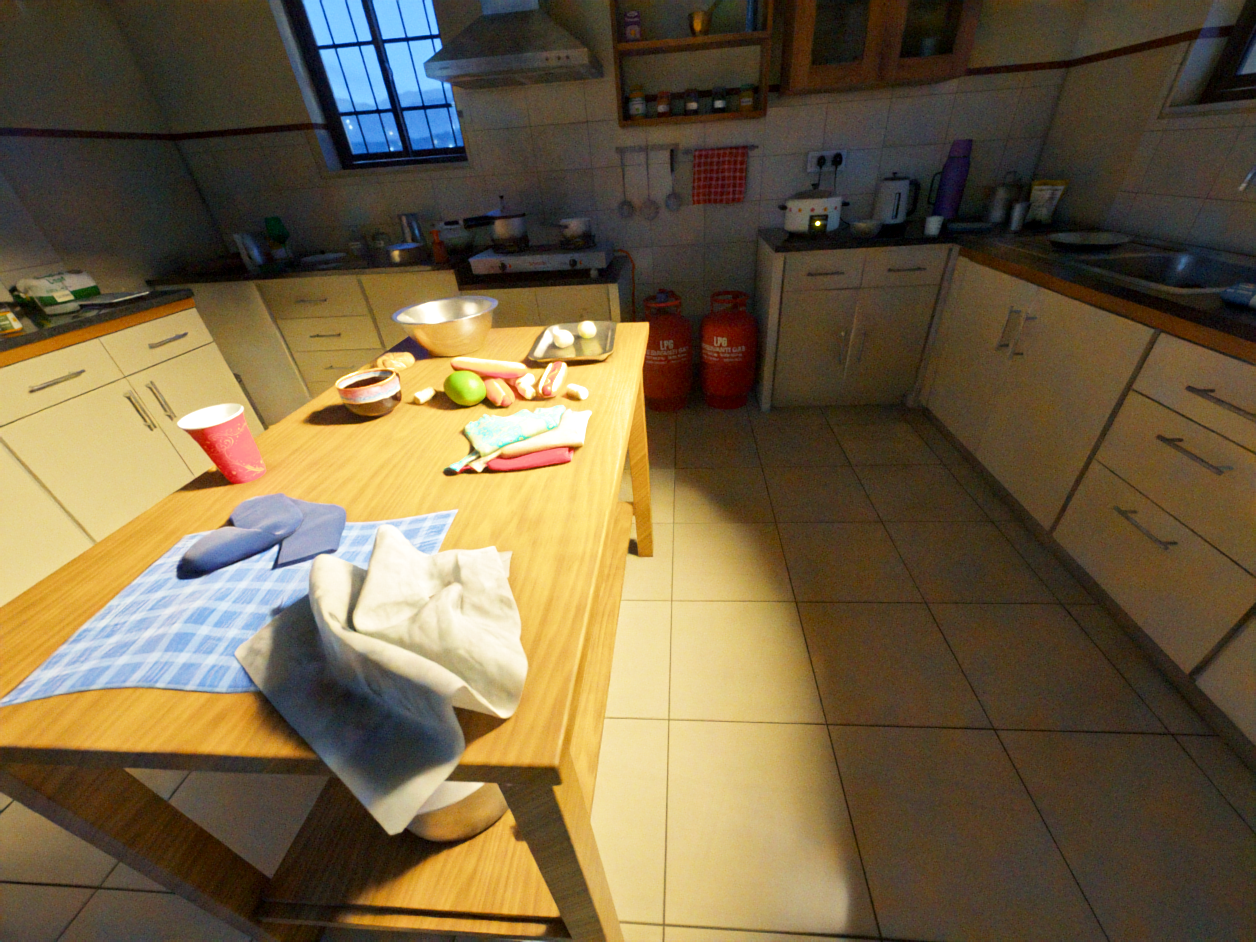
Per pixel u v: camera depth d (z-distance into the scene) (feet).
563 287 7.796
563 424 2.629
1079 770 3.614
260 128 8.425
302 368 8.938
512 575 1.813
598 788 3.707
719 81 7.680
